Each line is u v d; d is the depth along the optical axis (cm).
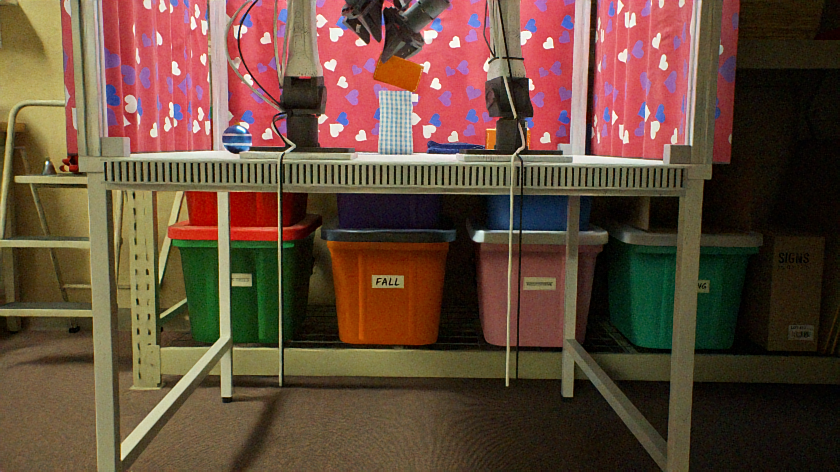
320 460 203.9
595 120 241.8
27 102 290.3
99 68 138.7
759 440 222.8
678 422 150.1
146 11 179.2
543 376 260.1
